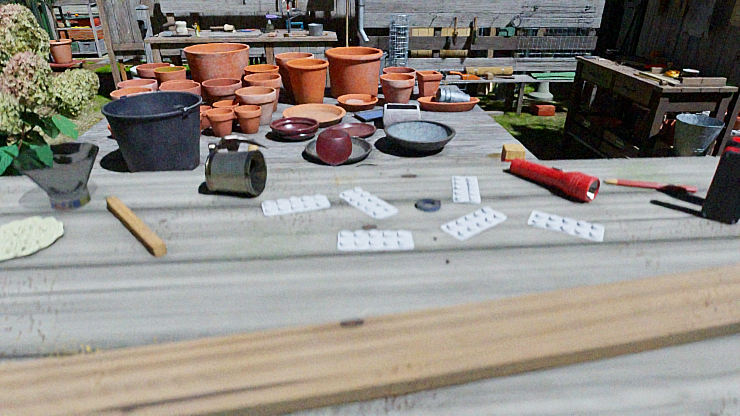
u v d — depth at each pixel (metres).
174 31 4.833
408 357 0.443
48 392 0.401
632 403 0.427
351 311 0.540
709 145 2.669
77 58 7.937
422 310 0.503
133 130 1.628
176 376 0.420
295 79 2.576
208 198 0.795
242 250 0.652
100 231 0.696
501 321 0.488
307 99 2.626
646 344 0.475
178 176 0.876
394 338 0.465
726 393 0.436
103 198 0.793
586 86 6.295
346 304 0.551
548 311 0.502
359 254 0.650
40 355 0.477
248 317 0.530
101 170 1.828
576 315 0.496
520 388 0.443
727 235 0.696
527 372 0.454
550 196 0.811
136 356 0.441
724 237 0.695
